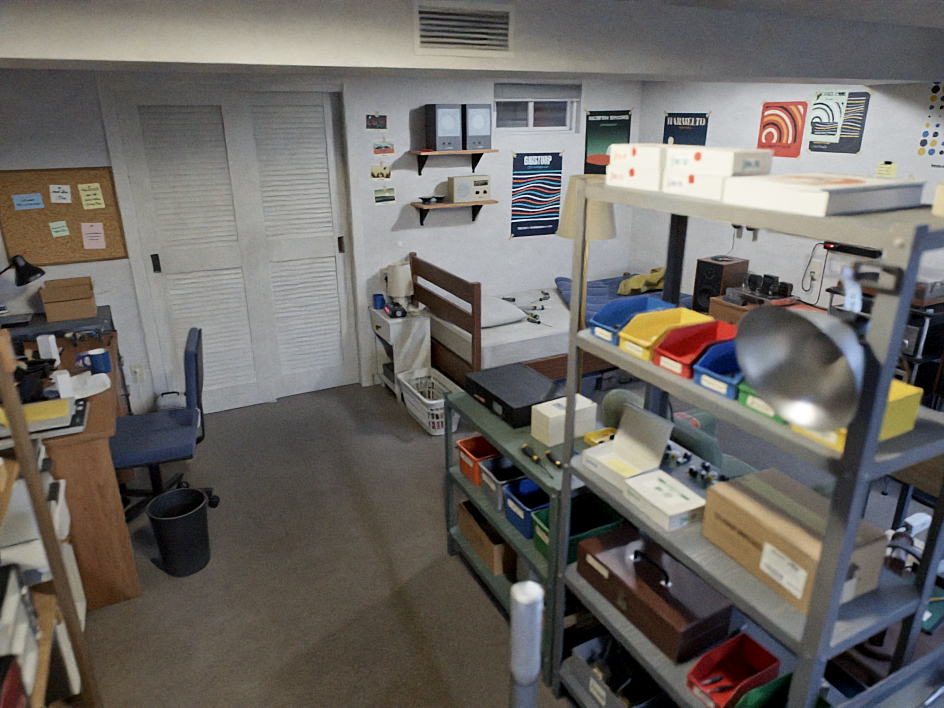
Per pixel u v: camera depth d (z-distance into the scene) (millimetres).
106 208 3498
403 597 2557
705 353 1389
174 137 3584
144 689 2155
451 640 2347
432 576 2672
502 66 2024
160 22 1588
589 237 2372
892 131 3305
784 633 1221
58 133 3311
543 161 4645
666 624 1613
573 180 2373
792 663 1618
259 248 3999
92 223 3489
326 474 3435
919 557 1506
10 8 1454
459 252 4564
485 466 2481
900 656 1385
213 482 3367
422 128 4169
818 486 2233
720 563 1400
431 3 1863
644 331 1596
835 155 3593
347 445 3734
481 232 4595
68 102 3291
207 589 2607
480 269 4683
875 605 1278
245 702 2105
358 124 3978
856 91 3434
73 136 3344
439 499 3205
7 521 1885
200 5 1615
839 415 953
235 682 2179
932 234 923
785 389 1045
